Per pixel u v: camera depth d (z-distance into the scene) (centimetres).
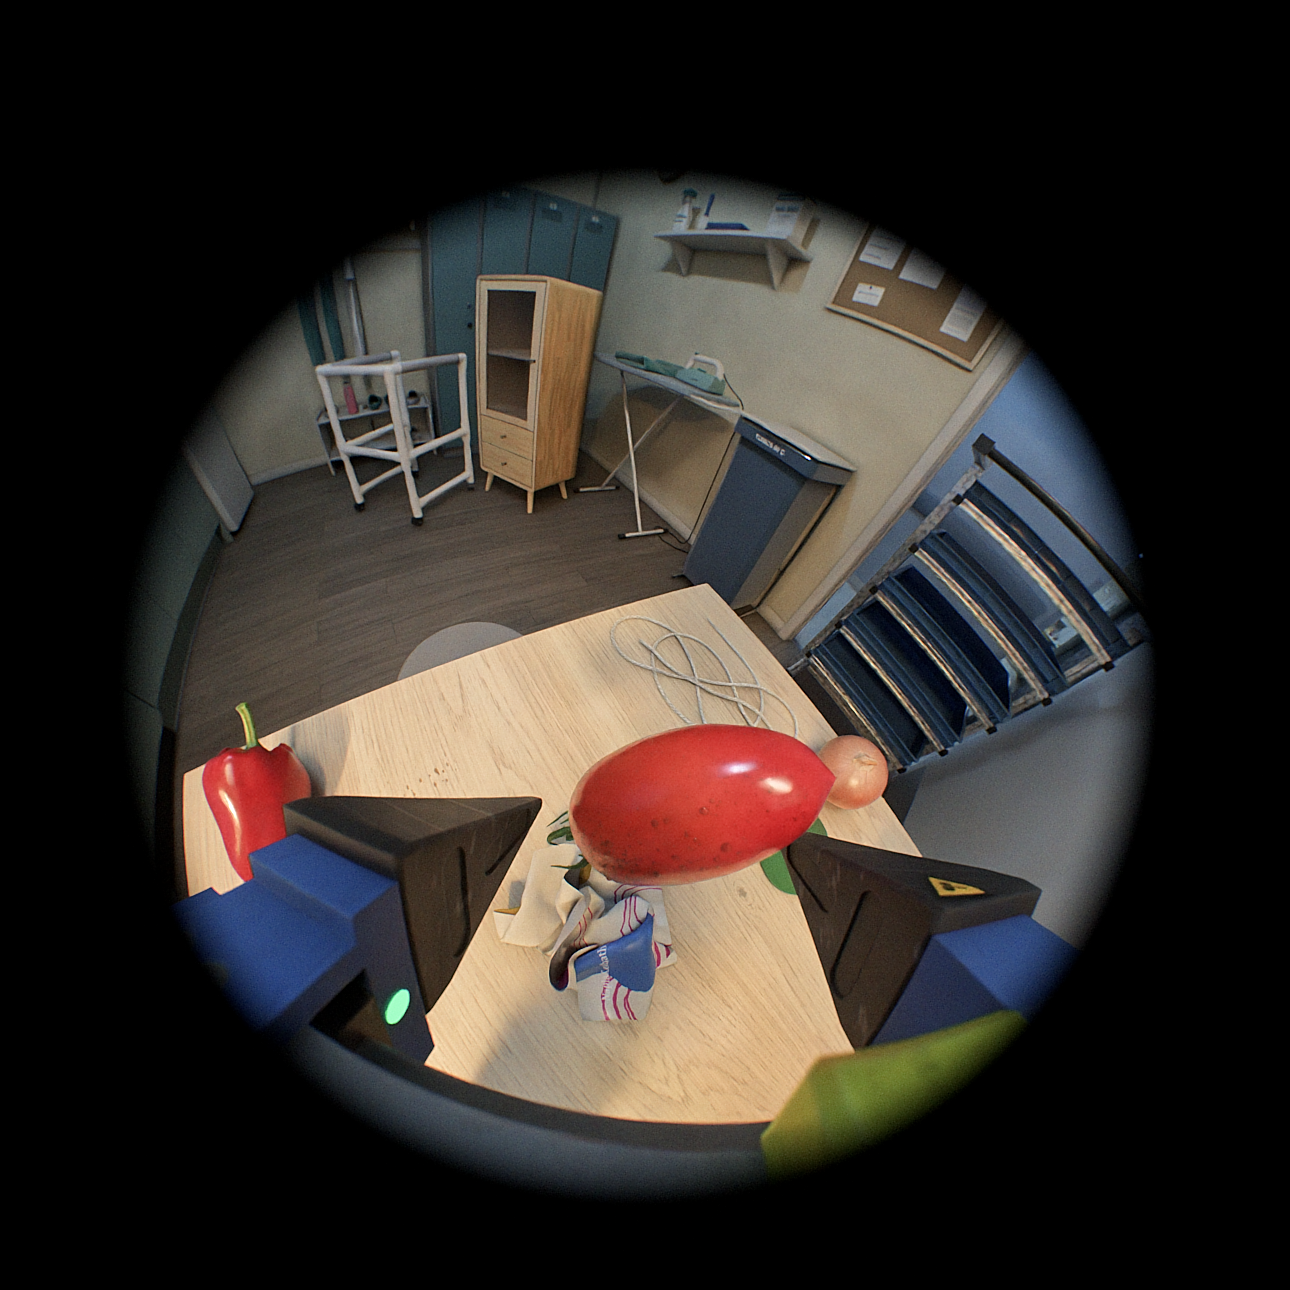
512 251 98.8
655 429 173.5
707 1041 17.3
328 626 101.2
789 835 5.6
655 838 6.0
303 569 111.4
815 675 137.2
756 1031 18.2
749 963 21.4
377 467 170.8
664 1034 17.3
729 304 98.2
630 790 6.6
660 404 160.8
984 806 66.4
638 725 31.5
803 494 98.3
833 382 88.1
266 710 77.6
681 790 6.0
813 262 64.2
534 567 146.2
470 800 6.8
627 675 34.4
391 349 132.1
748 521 116.1
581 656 34.2
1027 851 43.1
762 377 108.6
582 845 7.2
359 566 120.9
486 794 24.3
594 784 7.4
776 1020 18.9
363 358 91.5
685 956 21.0
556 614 133.4
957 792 82.5
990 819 60.7
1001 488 116.6
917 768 119.0
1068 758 48.3
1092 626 39.6
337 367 77.1
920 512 163.9
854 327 70.4
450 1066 12.8
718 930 22.6
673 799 6.0
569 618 133.9
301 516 129.2
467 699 28.3
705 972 20.5
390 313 112.9
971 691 71.5
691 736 6.9
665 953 19.7
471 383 157.8
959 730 82.5
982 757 83.9
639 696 33.3
